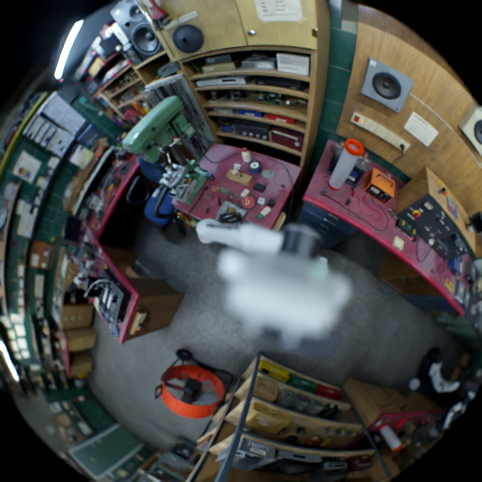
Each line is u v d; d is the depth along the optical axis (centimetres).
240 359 153.4
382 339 120.1
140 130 50.9
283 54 31.4
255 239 39.3
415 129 34.1
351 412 72.0
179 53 36.1
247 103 72.5
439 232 46.1
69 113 61.3
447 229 38.4
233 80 55.9
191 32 21.4
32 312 87.8
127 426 145.4
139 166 143.7
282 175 100.7
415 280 89.0
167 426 139.8
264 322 15.0
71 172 116.6
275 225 104.0
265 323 14.9
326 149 93.0
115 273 115.6
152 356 173.8
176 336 173.4
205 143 120.9
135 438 132.5
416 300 99.6
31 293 90.1
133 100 85.5
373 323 128.9
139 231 218.3
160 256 200.0
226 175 104.7
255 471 26.1
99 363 192.1
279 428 56.8
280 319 13.9
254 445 35.0
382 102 35.5
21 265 66.4
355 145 53.4
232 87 59.4
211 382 137.0
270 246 37.1
